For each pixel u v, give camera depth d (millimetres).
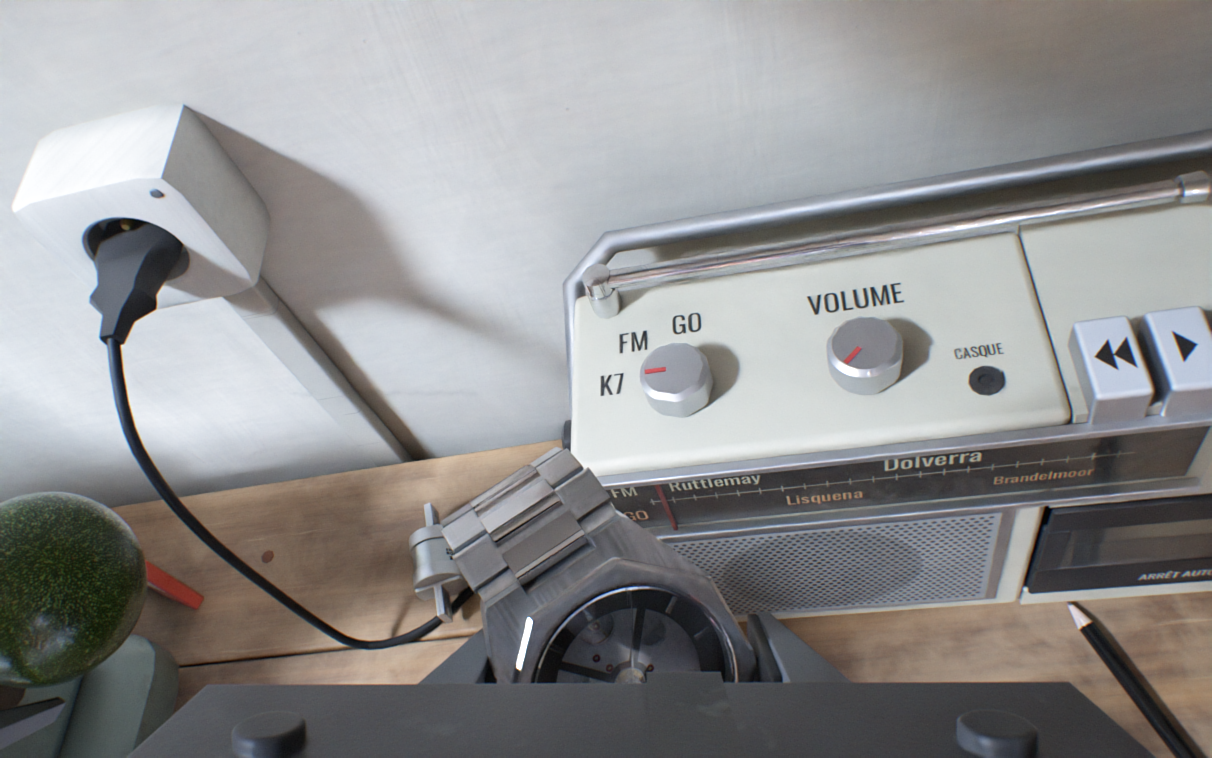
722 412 345
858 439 327
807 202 405
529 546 165
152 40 358
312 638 543
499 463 571
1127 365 301
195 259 398
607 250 424
